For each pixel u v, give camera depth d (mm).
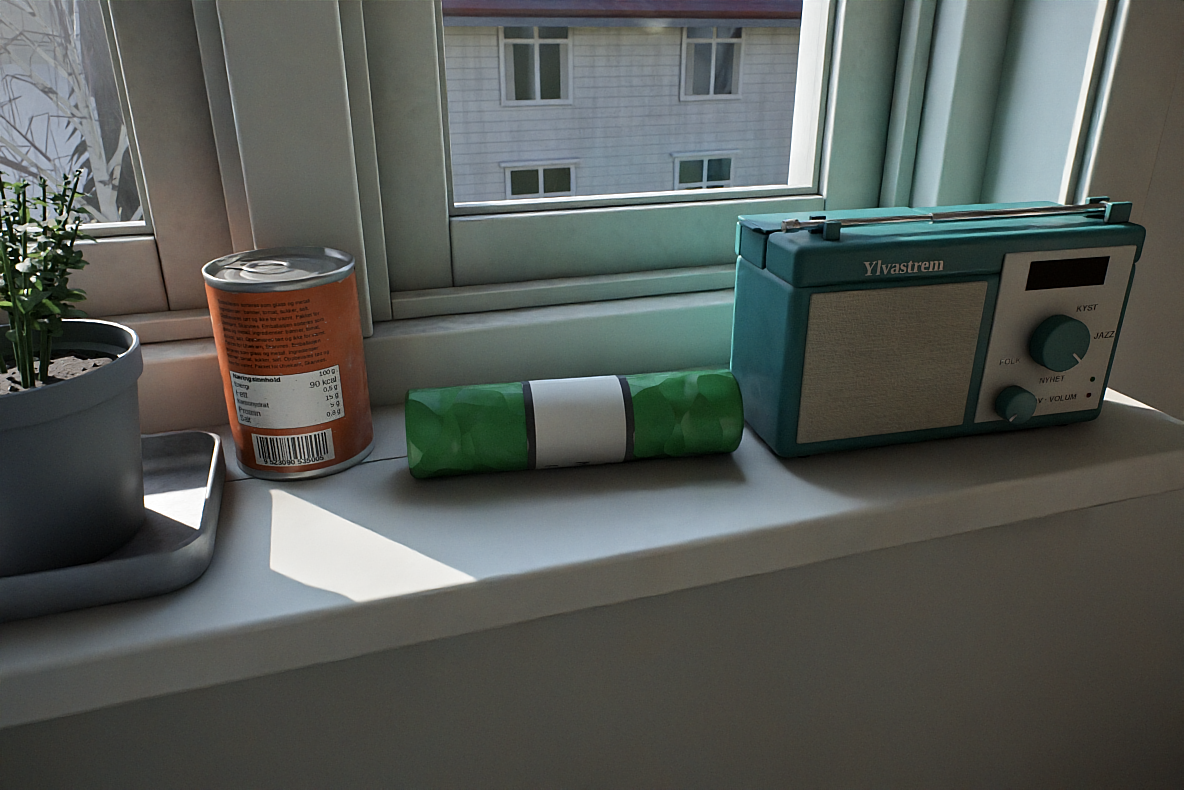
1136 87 531
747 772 670
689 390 457
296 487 448
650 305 591
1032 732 771
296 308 421
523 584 380
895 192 643
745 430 513
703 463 474
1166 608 765
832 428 465
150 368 493
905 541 446
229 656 348
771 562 422
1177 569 749
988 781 777
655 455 462
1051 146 565
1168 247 606
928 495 443
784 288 442
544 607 388
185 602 359
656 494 442
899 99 626
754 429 498
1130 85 529
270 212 483
